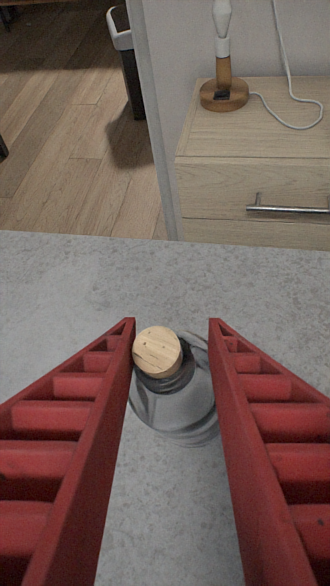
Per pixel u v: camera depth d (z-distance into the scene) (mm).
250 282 600
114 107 2568
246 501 76
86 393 104
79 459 69
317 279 590
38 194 2153
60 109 2630
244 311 573
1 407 87
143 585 402
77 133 2445
